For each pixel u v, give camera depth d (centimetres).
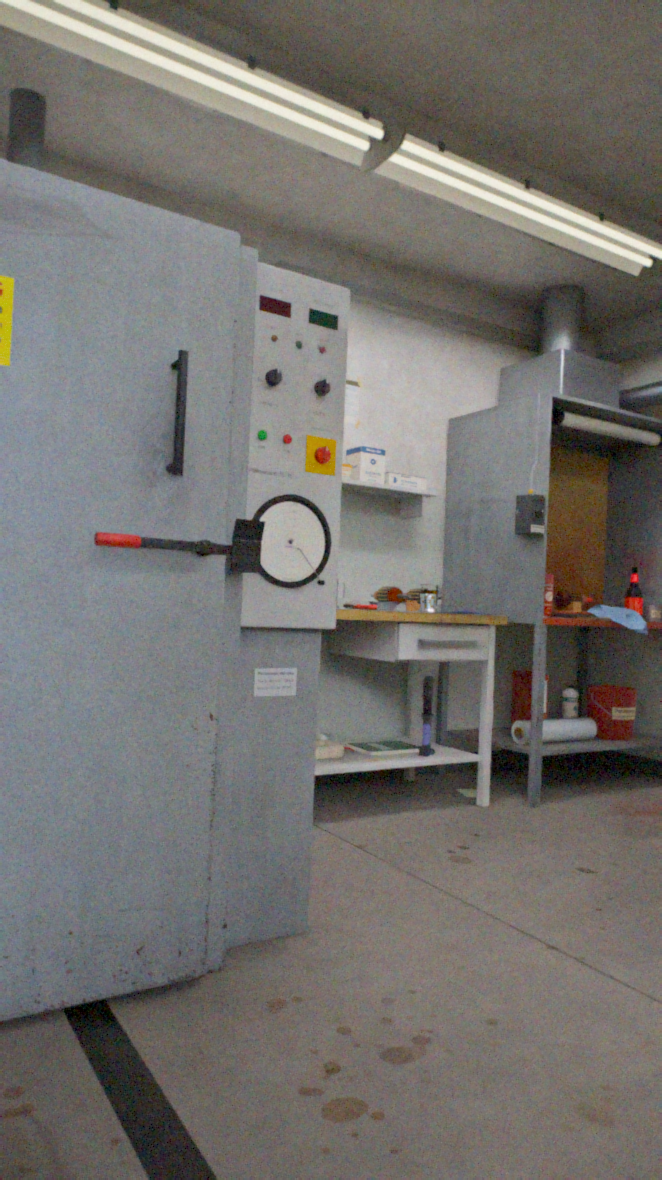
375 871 258.3
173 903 170.3
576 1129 132.9
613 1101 141.0
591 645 471.9
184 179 327.6
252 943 199.7
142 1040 153.8
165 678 169.0
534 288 421.6
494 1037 160.5
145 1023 160.0
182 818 171.2
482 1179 120.2
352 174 318.2
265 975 182.9
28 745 154.5
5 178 151.5
